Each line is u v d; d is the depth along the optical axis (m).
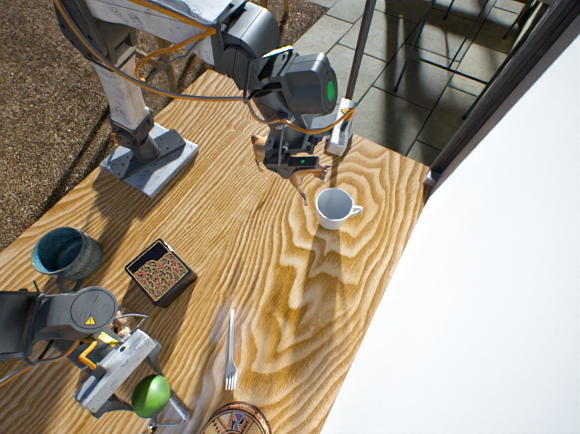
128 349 0.351
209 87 0.901
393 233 0.669
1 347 0.316
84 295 0.344
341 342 0.563
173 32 0.350
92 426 0.503
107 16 0.361
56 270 0.612
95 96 1.982
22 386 0.532
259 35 0.325
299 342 0.564
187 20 0.306
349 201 0.624
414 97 1.959
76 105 1.944
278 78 0.347
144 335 0.363
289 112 0.410
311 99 0.353
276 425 0.503
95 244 0.630
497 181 0.336
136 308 0.595
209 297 0.604
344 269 0.631
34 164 1.717
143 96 1.977
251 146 0.791
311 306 0.595
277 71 0.352
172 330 0.575
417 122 1.856
